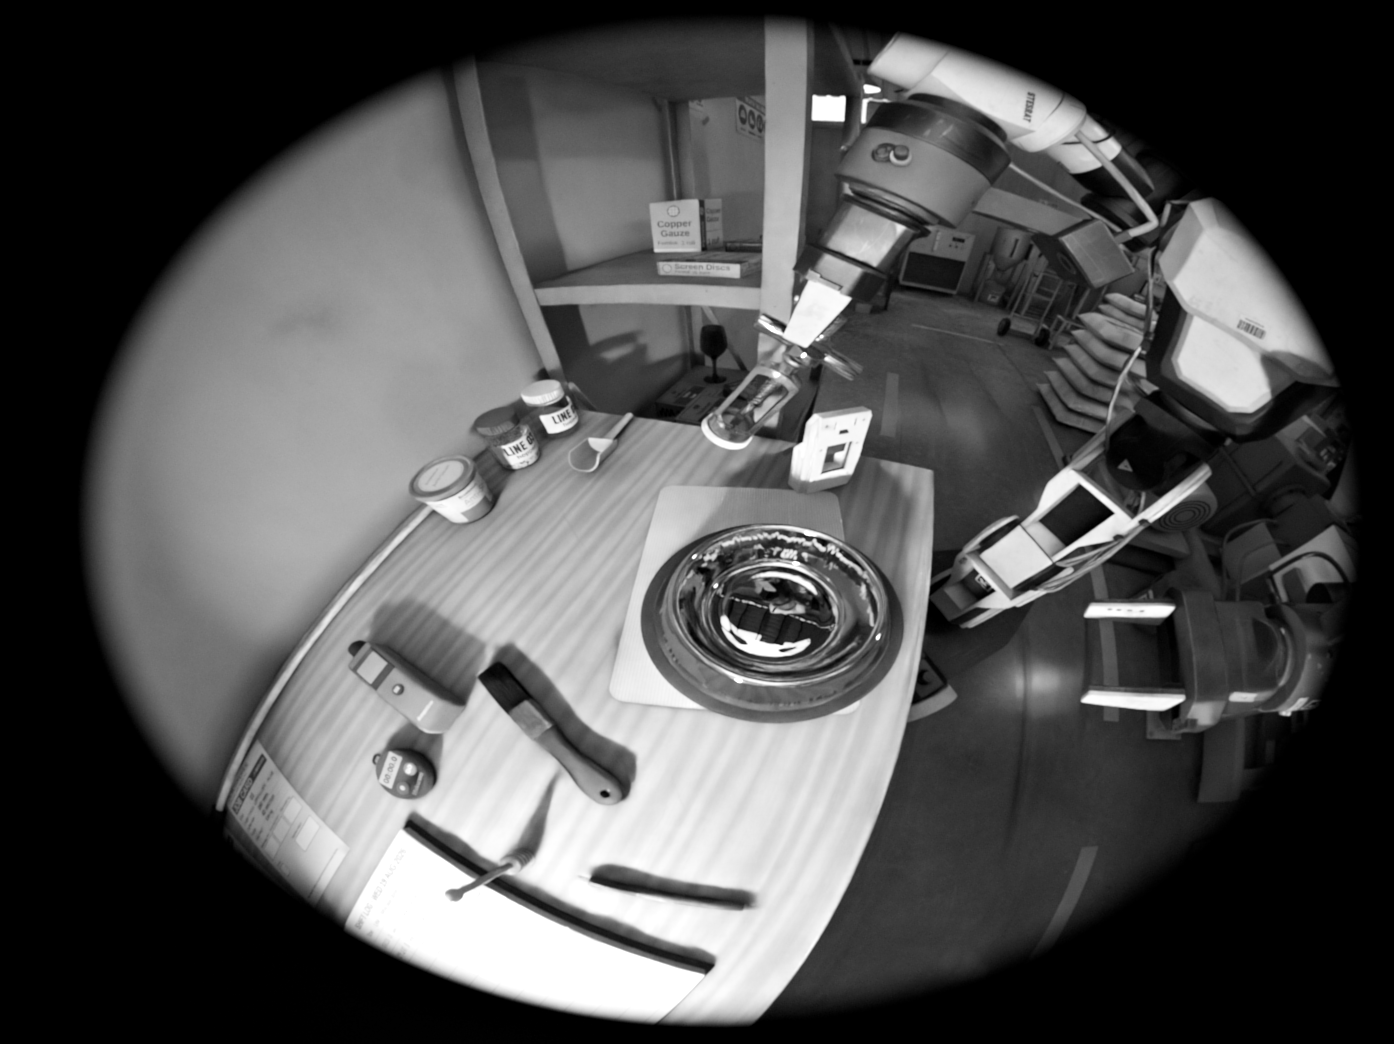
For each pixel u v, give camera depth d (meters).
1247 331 0.146
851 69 0.232
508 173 0.334
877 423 1.963
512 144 0.298
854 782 0.244
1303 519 0.601
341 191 0.177
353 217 0.213
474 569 0.395
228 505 0.232
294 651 0.307
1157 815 0.537
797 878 0.188
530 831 0.213
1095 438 0.439
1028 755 0.828
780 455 0.514
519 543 0.420
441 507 0.397
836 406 2.079
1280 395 0.149
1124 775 0.694
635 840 0.214
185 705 0.164
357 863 0.154
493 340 0.498
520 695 0.288
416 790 0.214
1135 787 0.649
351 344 0.306
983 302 4.172
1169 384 0.279
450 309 0.404
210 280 0.124
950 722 0.941
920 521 0.429
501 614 0.357
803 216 0.302
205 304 0.134
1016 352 2.858
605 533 0.428
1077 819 0.634
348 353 0.308
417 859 0.168
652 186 0.611
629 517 0.443
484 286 0.431
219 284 0.135
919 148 0.109
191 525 0.195
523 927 0.137
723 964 0.128
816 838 0.213
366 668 0.275
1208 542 1.114
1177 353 0.242
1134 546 1.339
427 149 0.214
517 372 0.574
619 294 0.441
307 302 0.232
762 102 0.731
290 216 0.152
